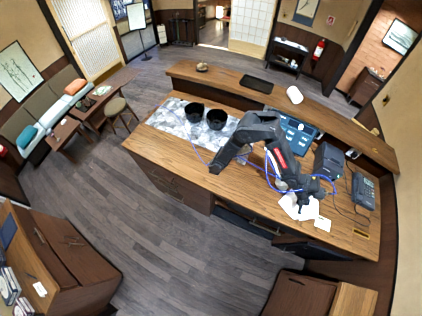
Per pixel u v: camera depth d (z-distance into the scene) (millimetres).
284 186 660
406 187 509
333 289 524
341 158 669
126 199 1602
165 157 809
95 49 2211
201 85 951
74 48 1837
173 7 2796
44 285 455
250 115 424
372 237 564
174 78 994
